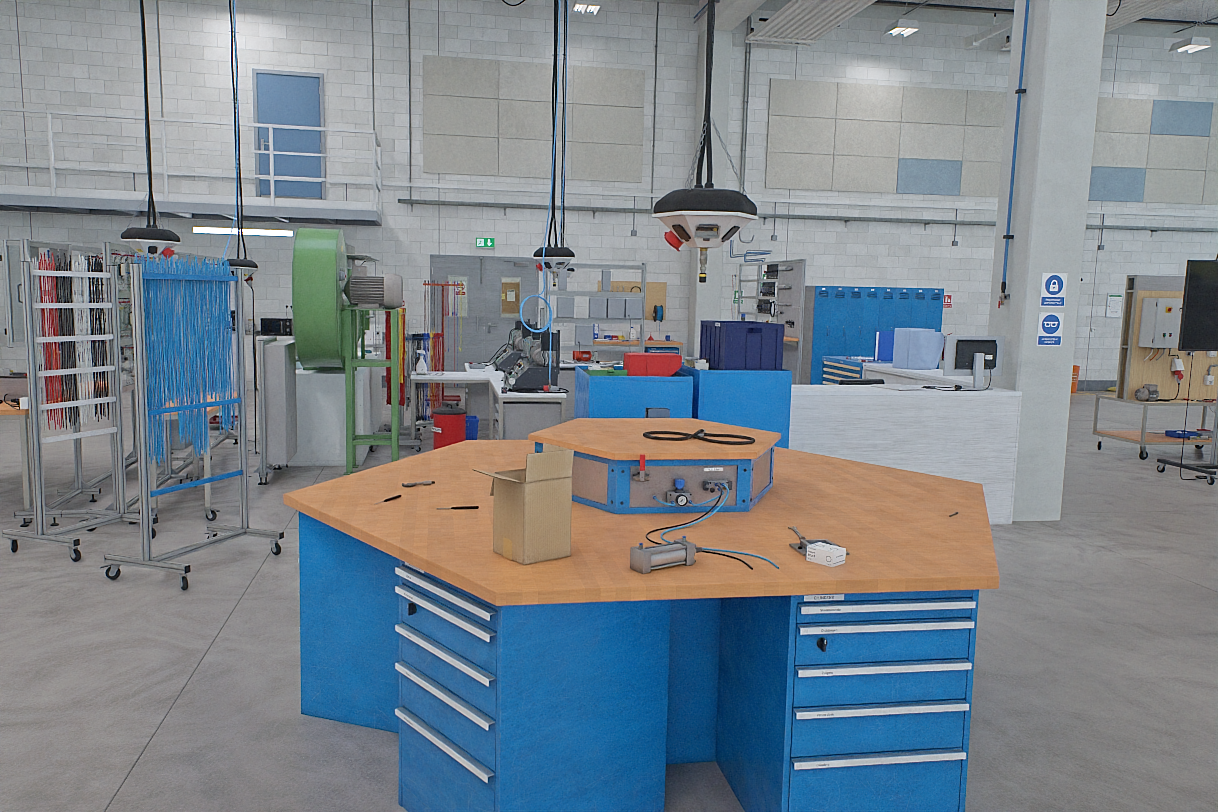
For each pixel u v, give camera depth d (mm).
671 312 16242
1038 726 3754
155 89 14393
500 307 15701
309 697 3673
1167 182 17563
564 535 2792
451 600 2687
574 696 2738
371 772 3267
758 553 2897
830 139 16326
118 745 3434
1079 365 17758
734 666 3174
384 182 15099
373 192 13799
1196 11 16701
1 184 14192
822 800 2766
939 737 2810
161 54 14350
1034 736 3667
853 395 6746
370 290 8253
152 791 3131
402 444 9516
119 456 6160
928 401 6855
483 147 15309
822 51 16144
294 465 8658
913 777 2811
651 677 2938
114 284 6039
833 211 16534
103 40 14193
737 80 15946
